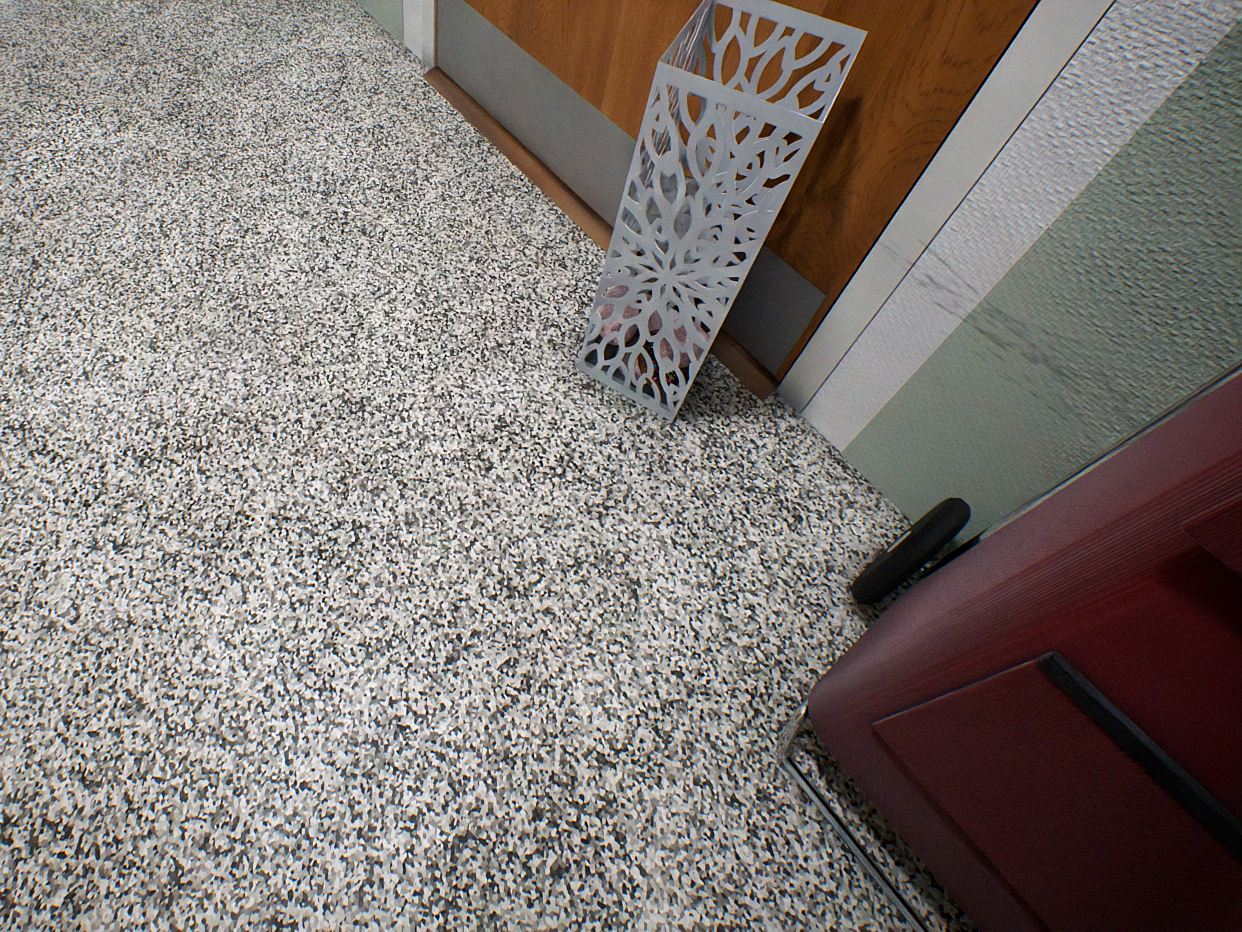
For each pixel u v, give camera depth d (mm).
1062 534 456
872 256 807
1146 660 384
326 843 718
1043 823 485
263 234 1210
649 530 908
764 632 836
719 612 849
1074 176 613
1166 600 362
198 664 815
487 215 1237
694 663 816
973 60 643
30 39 1550
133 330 1092
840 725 648
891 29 691
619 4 973
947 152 692
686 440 983
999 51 623
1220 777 377
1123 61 554
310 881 700
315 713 786
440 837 721
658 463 963
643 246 817
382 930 678
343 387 1032
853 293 849
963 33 640
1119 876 450
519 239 1204
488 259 1178
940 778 553
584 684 803
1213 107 520
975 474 810
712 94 646
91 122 1384
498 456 968
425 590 864
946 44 656
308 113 1401
